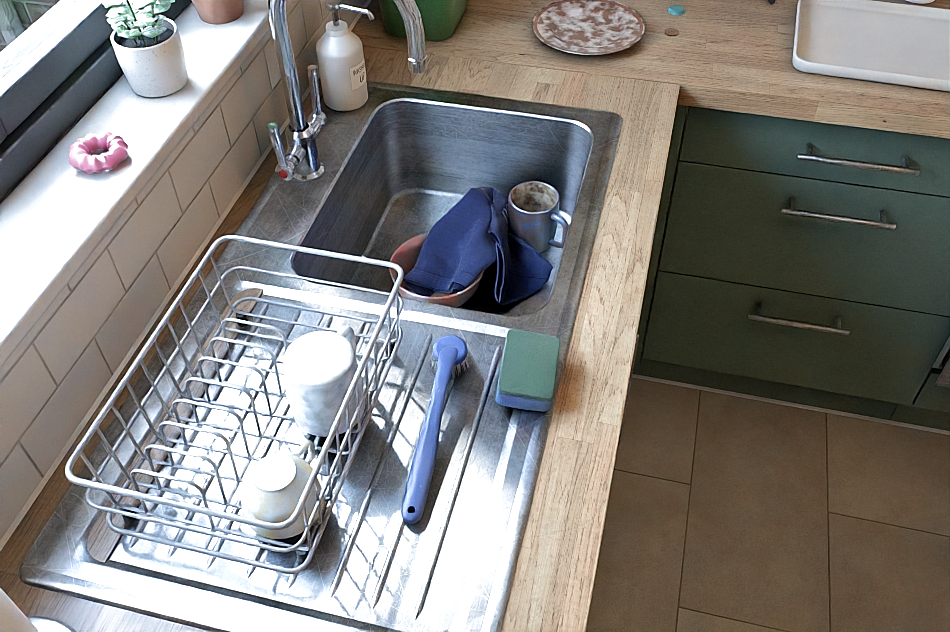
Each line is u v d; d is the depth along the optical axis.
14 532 0.946
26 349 0.922
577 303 1.157
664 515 1.970
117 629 0.871
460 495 0.972
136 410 1.051
